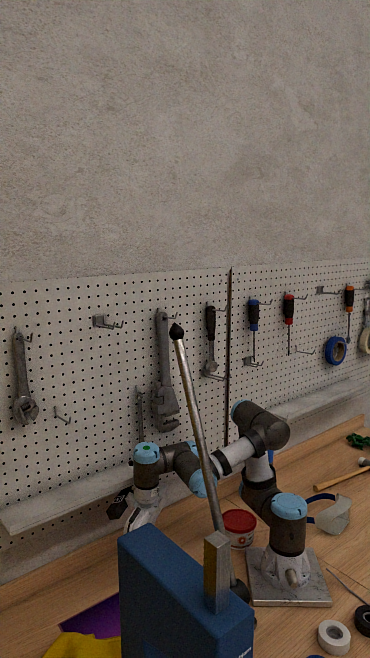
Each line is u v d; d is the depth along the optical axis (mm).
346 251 1796
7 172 937
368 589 1147
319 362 1766
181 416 1341
